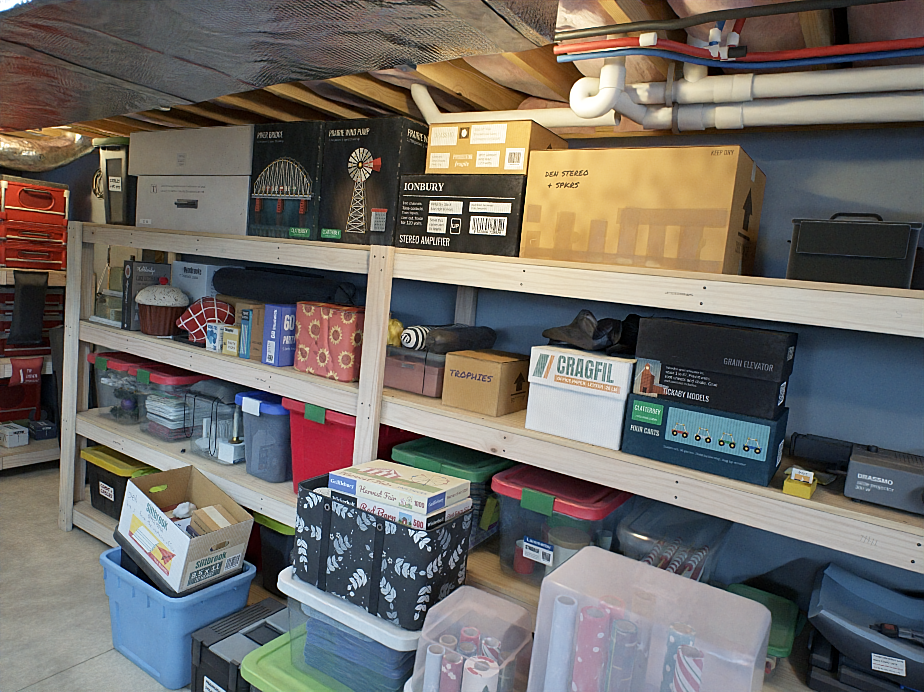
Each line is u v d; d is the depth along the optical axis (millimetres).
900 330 1495
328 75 1489
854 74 1596
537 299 2697
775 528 1657
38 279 4267
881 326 1515
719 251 1728
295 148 2605
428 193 2247
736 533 2294
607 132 2565
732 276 1692
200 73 1607
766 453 1681
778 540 2219
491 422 2119
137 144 3256
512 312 2765
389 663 1955
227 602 2573
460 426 2189
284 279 3116
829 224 1619
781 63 1592
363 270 2407
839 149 2078
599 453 1914
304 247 2576
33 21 1317
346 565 1968
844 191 2074
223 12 1155
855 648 1629
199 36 1291
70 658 2598
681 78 1837
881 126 2063
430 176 2239
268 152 2693
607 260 1906
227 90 1741
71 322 3558
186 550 2357
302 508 2065
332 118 3365
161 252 4159
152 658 2528
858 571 2090
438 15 1081
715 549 2335
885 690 1625
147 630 2525
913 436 1996
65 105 2130
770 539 2233
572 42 1923
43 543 3528
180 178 3053
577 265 1932
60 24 1327
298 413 2682
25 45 1509
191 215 3015
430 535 1827
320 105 2821
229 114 3354
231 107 3238
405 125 2331
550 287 1985
